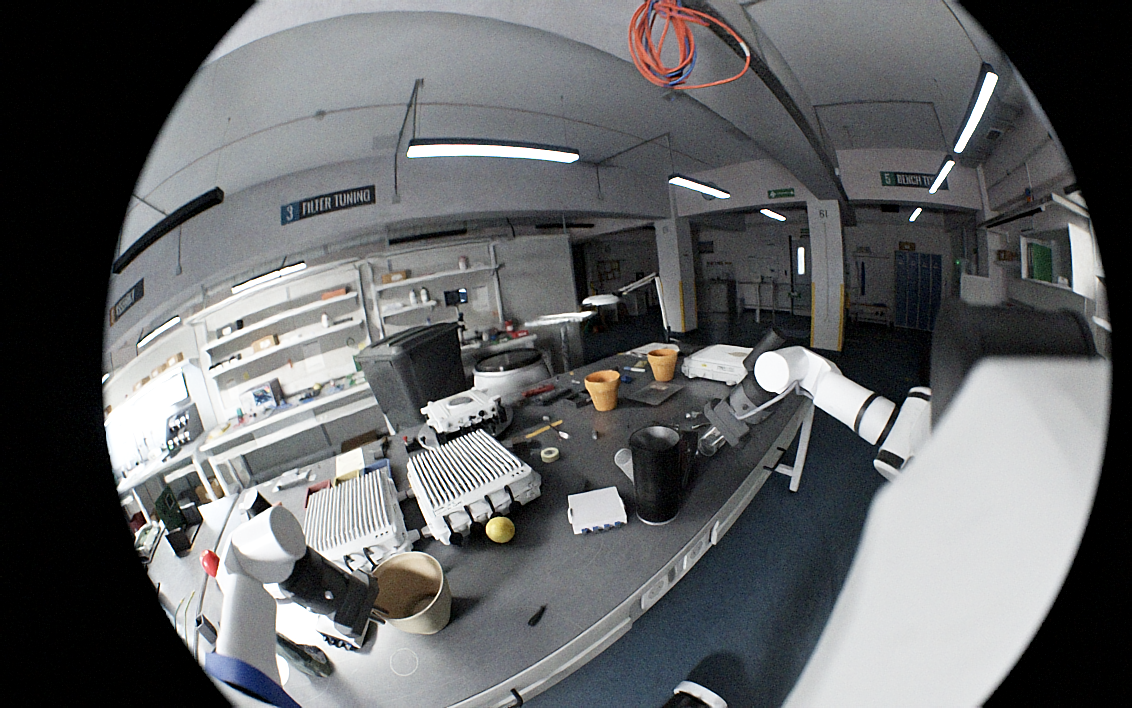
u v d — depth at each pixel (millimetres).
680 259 5564
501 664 315
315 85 738
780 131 1467
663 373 1427
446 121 2025
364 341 2570
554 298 4144
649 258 10197
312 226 1874
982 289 1630
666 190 5134
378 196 2288
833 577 980
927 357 1527
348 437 2555
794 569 1112
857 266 5382
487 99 1866
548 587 478
